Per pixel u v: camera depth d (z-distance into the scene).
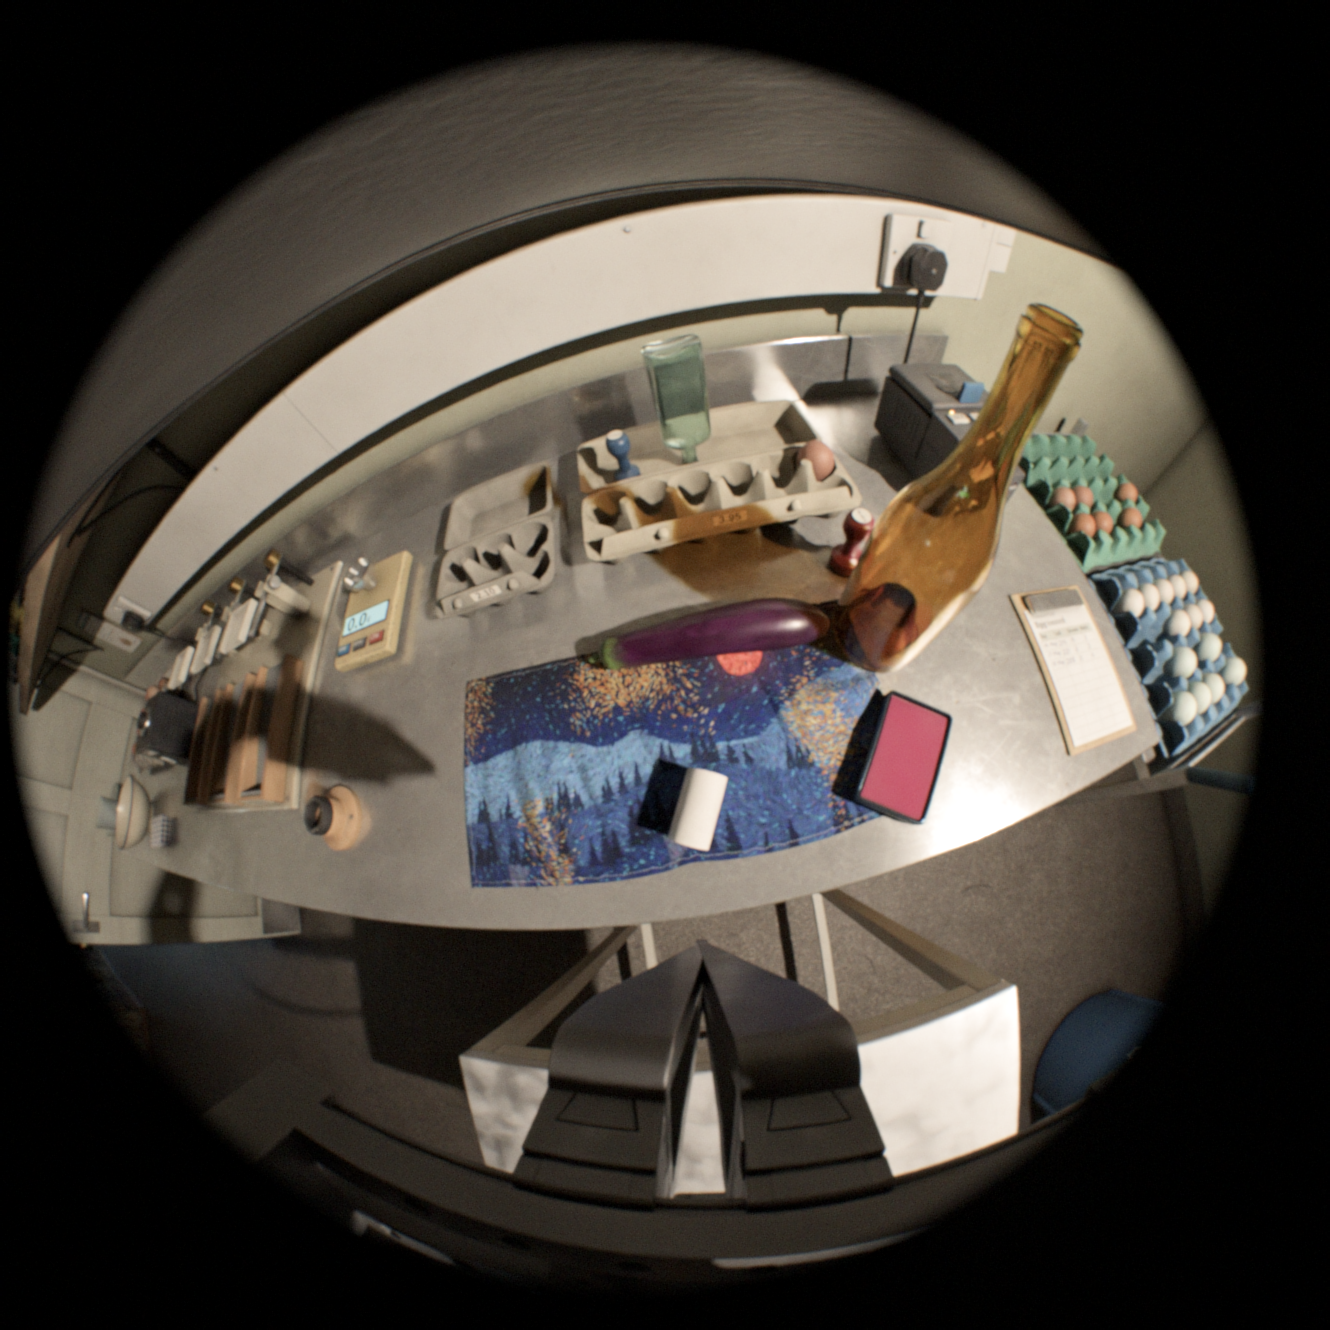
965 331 0.349
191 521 0.361
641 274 0.274
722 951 0.093
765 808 0.296
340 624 0.513
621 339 0.393
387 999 1.065
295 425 0.321
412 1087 0.896
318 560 0.592
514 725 0.375
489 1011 1.003
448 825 0.351
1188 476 0.419
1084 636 0.260
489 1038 0.262
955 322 0.339
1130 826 0.689
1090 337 0.278
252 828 0.414
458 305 0.269
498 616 0.434
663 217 0.221
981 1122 0.114
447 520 0.534
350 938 1.191
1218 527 0.363
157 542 0.356
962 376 0.301
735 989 0.065
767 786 0.303
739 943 0.962
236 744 0.432
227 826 0.431
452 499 0.554
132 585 0.394
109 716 0.673
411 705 0.417
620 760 0.339
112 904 0.495
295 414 0.309
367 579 0.452
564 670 0.385
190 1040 1.035
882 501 0.380
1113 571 0.335
